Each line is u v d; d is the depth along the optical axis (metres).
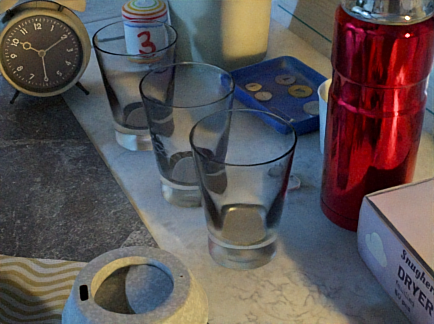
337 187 0.587
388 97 0.526
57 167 0.688
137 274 0.400
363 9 0.500
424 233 0.516
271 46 0.891
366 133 0.545
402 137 0.548
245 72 0.809
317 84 0.797
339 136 0.561
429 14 0.502
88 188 0.661
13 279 0.565
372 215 0.544
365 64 0.514
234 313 0.536
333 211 0.604
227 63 0.829
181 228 0.615
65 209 0.636
